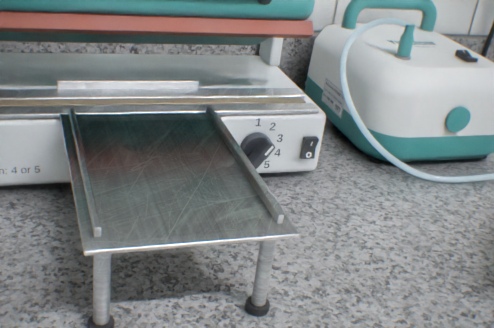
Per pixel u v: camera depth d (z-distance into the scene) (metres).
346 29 0.703
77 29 0.487
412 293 0.456
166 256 0.462
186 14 0.510
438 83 0.602
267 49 0.662
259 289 0.409
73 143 0.450
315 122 0.565
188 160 0.447
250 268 0.461
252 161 0.541
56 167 0.512
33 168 0.506
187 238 0.362
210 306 0.419
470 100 0.616
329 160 0.632
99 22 0.492
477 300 0.458
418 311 0.439
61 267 0.437
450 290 0.465
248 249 0.481
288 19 0.540
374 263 0.484
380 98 0.605
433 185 0.610
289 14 0.534
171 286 0.433
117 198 0.392
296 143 0.570
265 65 0.663
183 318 0.406
